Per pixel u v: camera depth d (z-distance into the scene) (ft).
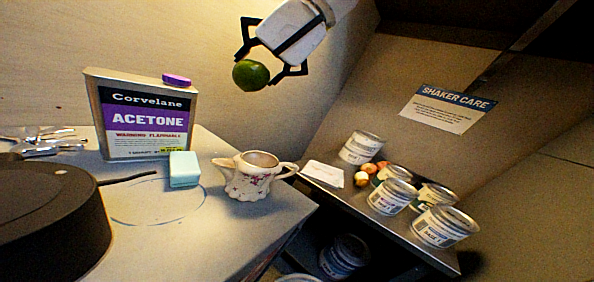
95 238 0.472
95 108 0.726
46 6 0.783
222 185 0.992
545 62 2.019
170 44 1.167
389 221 1.712
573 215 1.226
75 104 1.043
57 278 0.414
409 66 2.724
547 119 2.105
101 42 0.958
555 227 1.262
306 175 2.019
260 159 1.034
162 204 0.765
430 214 1.574
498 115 2.320
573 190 1.360
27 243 0.323
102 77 0.669
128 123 0.818
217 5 1.205
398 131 3.013
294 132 3.200
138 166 0.932
